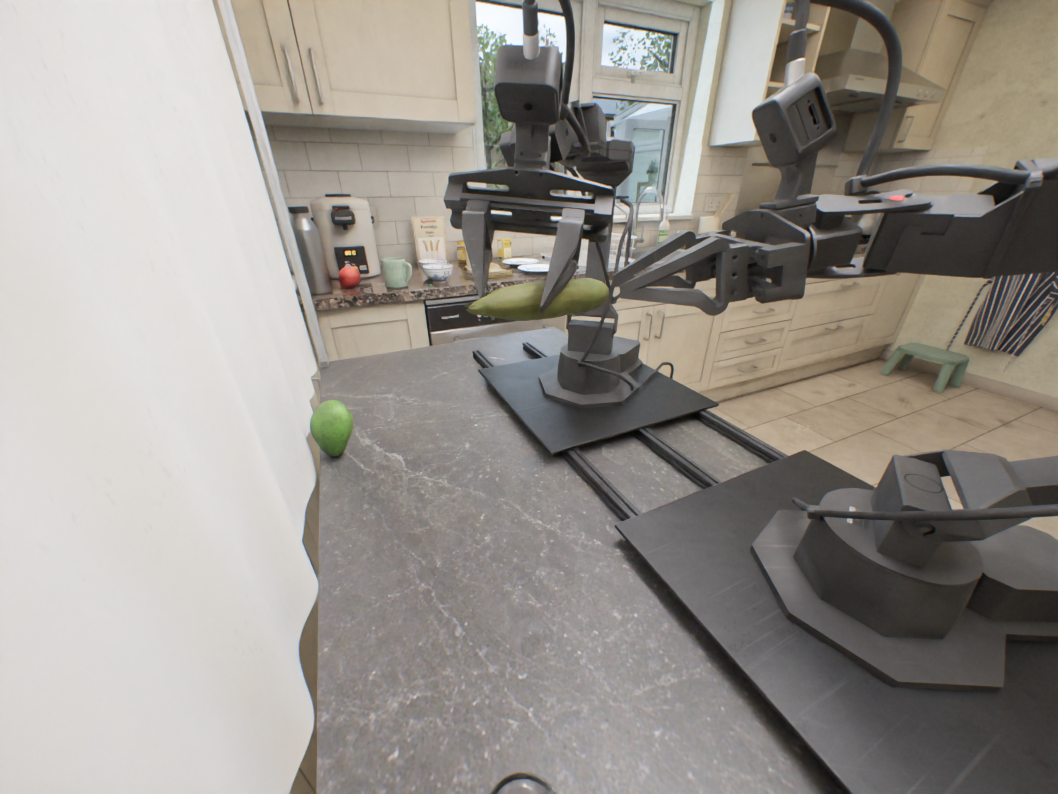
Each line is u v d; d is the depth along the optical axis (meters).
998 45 2.352
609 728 0.335
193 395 0.281
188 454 0.246
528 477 0.630
